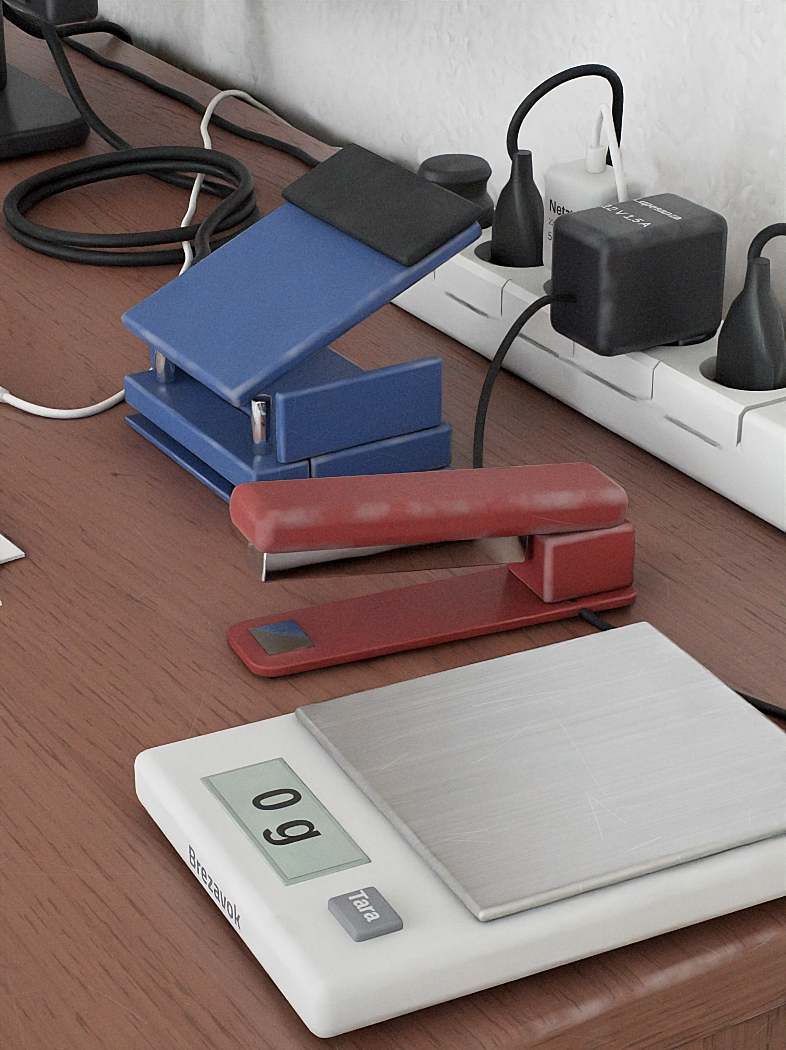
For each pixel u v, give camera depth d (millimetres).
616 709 711
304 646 786
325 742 696
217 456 893
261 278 914
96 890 672
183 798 675
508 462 931
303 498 769
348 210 918
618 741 695
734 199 1062
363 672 783
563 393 975
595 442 948
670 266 910
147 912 663
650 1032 642
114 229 1176
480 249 1038
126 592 833
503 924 621
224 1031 616
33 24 1443
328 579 842
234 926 644
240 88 1446
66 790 719
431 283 1045
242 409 923
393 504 775
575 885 631
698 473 907
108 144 1301
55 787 721
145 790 692
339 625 801
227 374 872
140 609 822
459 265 1021
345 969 604
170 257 1127
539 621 808
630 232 900
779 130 1025
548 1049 622
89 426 961
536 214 1010
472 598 818
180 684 776
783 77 1014
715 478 899
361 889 630
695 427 902
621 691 721
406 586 838
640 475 920
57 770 729
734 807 663
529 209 1008
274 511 758
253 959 644
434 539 784
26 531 876
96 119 1283
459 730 700
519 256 1017
